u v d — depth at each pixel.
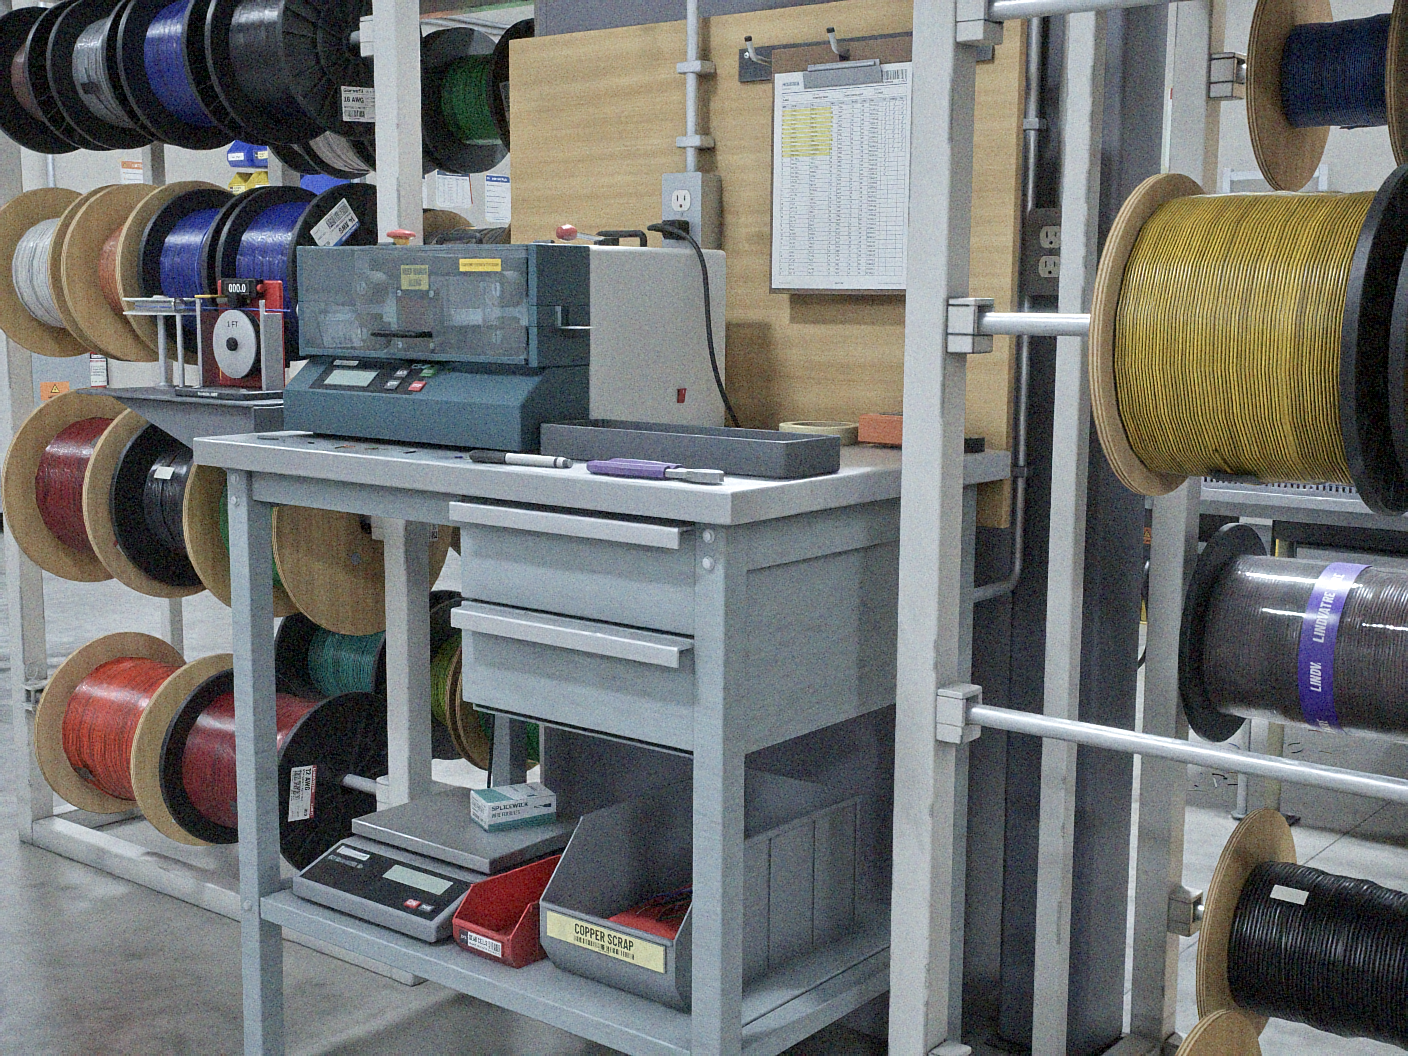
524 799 2.336
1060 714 2.115
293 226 2.601
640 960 1.954
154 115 2.789
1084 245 2.029
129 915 3.018
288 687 3.039
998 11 1.718
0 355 3.268
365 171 3.579
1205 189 2.264
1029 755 2.440
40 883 3.178
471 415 2.060
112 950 2.861
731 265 2.392
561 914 2.027
